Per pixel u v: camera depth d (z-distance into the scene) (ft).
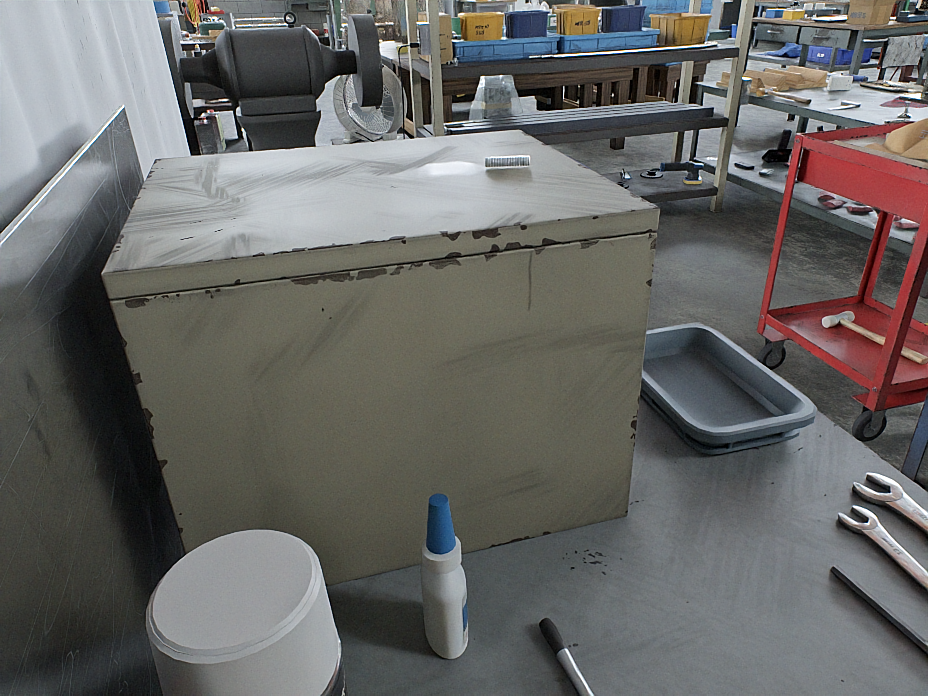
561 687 1.488
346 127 11.863
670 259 11.080
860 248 11.255
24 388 0.992
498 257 1.458
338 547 1.694
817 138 6.924
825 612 1.646
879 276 10.257
